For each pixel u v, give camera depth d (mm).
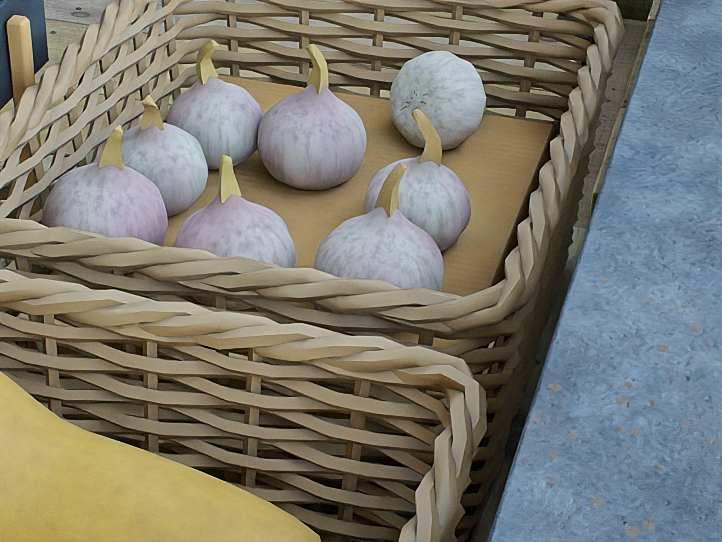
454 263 815
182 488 612
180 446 766
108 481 609
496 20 934
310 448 673
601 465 520
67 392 690
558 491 510
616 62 1454
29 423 621
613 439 531
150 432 685
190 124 861
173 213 838
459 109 880
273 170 858
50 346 686
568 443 529
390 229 748
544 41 1446
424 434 651
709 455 525
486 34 941
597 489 511
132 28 906
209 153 865
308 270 685
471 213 853
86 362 683
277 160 851
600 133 1349
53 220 783
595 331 579
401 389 651
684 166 674
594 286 602
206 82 867
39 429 621
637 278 607
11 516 601
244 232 757
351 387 714
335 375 658
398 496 742
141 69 929
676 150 684
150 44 926
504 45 935
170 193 826
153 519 602
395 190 749
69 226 775
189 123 862
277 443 679
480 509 768
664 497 508
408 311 674
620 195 654
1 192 1065
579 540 492
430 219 798
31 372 786
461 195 810
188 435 684
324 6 954
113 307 667
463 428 603
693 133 697
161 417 751
